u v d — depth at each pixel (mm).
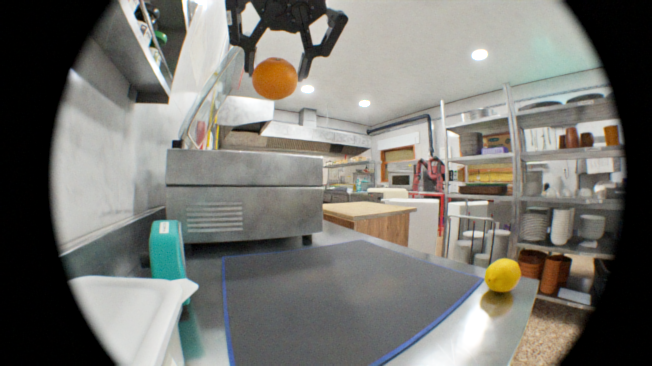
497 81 3134
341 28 189
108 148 208
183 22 299
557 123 1087
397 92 4411
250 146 5081
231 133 4607
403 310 222
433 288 269
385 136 6826
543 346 598
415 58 2950
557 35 1418
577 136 770
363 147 6439
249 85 3958
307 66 231
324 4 163
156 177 459
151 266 160
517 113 1119
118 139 238
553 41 1554
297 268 364
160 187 495
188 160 391
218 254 400
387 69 3420
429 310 213
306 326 194
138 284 111
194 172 399
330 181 6364
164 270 168
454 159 1643
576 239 885
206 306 204
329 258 425
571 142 829
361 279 322
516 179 1160
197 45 700
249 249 460
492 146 1503
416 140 5648
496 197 1296
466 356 126
